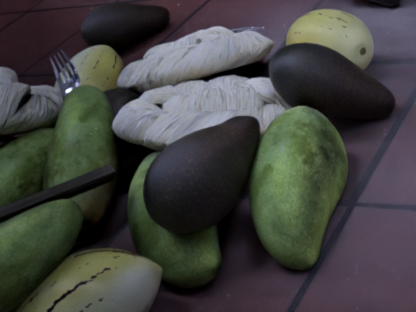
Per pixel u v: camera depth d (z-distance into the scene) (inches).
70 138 26.18
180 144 21.84
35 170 27.18
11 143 27.75
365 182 24.44
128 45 40.19
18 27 49.49
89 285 19.84
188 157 21.40
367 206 23.37
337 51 28.68
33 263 19.61
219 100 26.17
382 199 23.37
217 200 21.33
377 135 26.53
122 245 25.27
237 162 22.19
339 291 20.52
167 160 21.40
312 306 20.33
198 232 22.27
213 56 29.13
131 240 25.36
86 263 20.29
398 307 19.42
